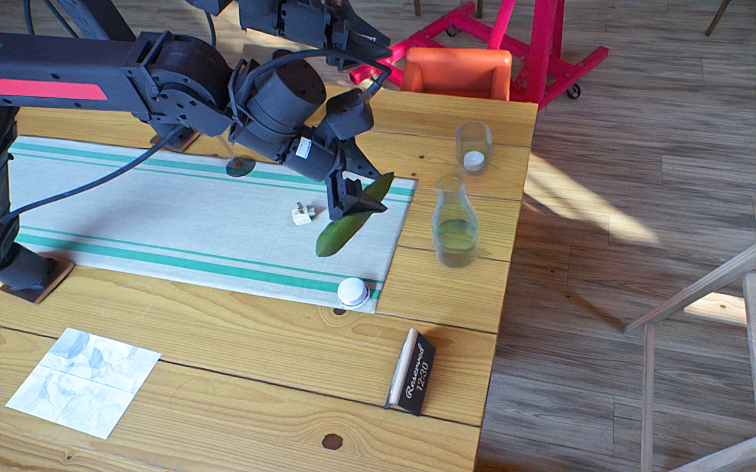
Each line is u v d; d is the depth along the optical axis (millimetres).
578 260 1531
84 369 602
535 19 1518
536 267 1524
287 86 392
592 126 1887
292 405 561
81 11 604
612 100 1970
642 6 2364
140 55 378
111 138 861
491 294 632
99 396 581
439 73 1158
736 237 1547
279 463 525
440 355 587
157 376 592
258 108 412
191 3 534
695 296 992
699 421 1228
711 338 1355
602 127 1880
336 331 613
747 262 805
